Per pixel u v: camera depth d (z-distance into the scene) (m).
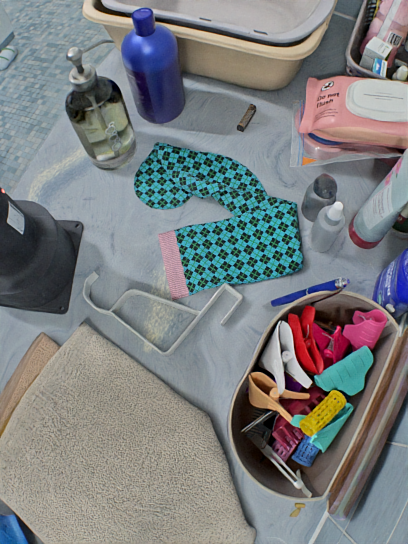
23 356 0.519
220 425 0.497
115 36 0.596
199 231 0.561
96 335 0.522
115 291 0.548
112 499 0.428
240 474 0.479
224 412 0.501
